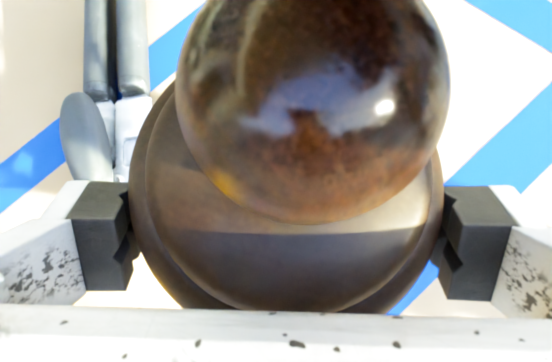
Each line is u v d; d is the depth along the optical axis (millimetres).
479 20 352
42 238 88
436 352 52
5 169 366
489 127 319
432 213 92
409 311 282
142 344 54
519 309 90
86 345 54
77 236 95
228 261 82
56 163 361
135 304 310
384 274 83
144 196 93
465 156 314
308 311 82
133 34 358
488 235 89
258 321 58
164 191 86
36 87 393
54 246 91
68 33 411
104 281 100
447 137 321
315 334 55
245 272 82
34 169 362
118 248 100
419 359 52
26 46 412
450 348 53
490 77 333
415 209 85
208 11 50
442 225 101
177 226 85
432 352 52
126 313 60
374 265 82
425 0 367
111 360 53
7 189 359
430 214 91
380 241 83
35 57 406
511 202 95
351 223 82
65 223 92
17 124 381
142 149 97
